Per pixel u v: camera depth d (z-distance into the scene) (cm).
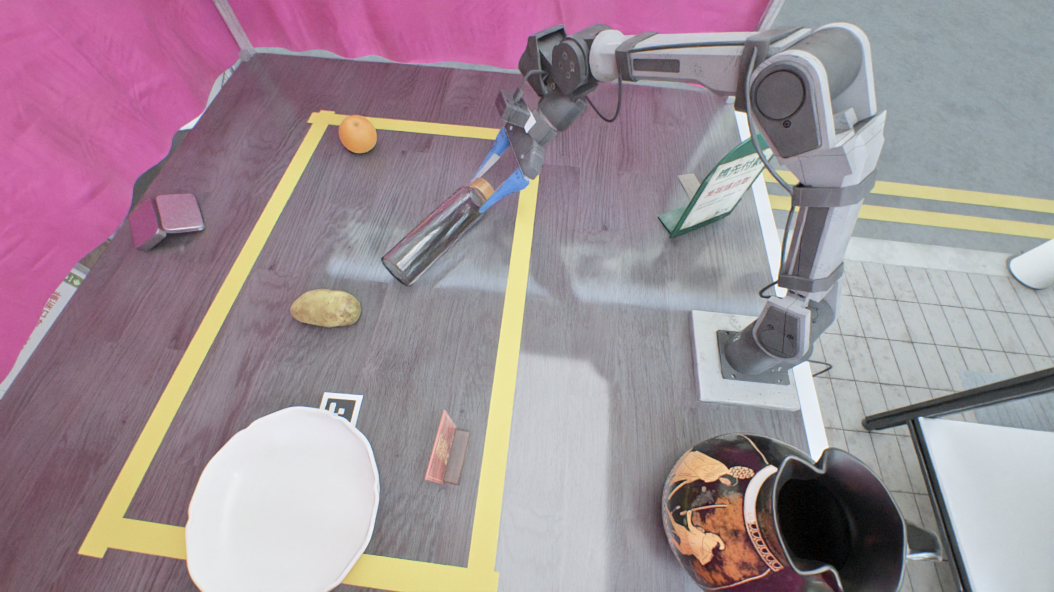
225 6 84.2
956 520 109.0
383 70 92.3
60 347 59.1
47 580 45.7
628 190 76.7
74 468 51.4
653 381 59.2
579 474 52.9
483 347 61.0
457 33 88.5
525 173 60.2
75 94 62.4
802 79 30.3
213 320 61.8
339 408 56.1
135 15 68.4
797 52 30.1
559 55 49.9
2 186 54.4
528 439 54.9
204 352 59.4
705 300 65.8
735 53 34.7
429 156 79.6
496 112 86.3
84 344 59.4
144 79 72.8
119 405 55.4
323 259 67.6
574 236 71.2
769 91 32.5
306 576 45.6
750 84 33.6
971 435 120.1
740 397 56.8
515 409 56.7
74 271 76.6
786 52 30.5
